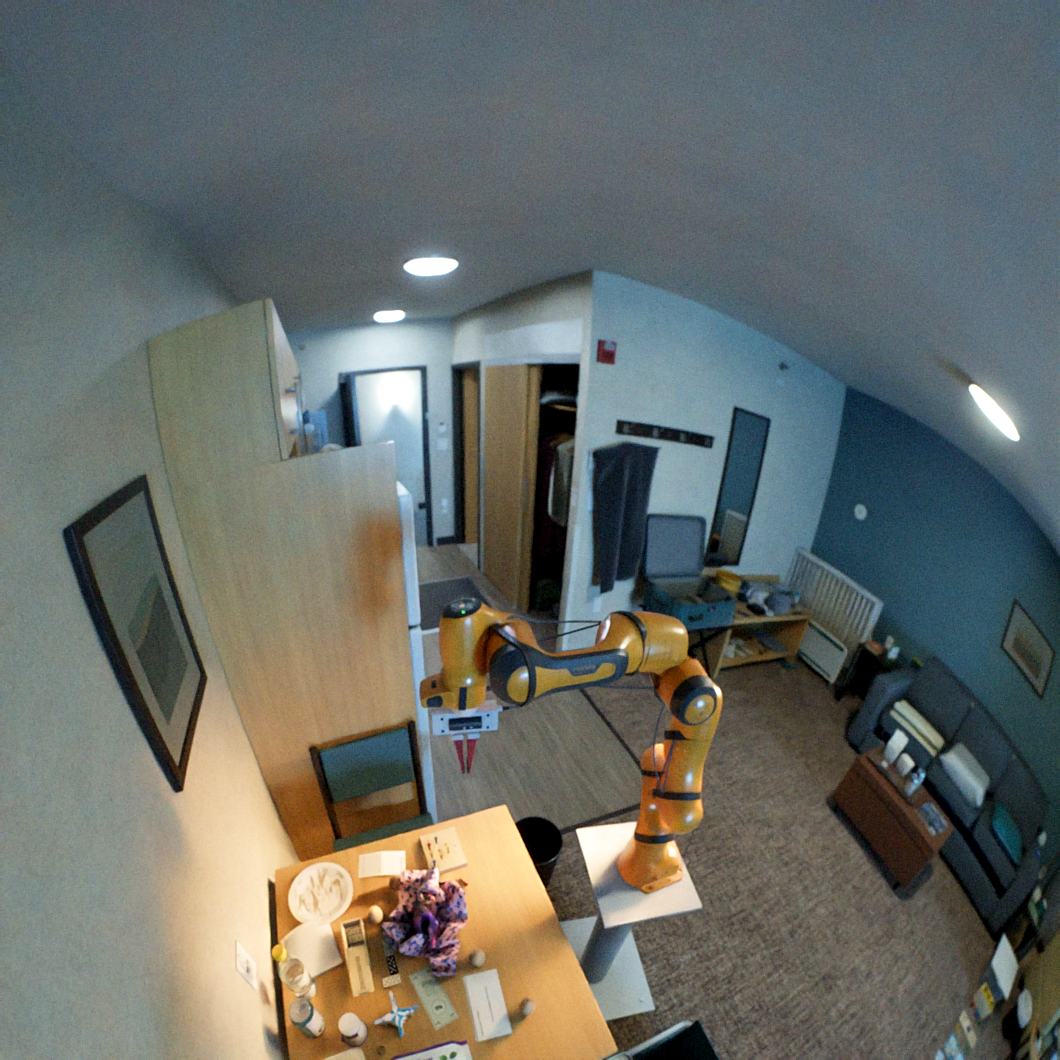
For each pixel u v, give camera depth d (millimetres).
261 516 1013
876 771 2101
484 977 1121
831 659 3367
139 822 608
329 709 1483
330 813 1668
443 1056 943
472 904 1267
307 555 1131
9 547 290
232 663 1245
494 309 2740
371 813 1871
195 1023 624
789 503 3064
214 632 1161
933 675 2346
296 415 1617
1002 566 1467
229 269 1049
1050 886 1316
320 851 1910
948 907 1904
